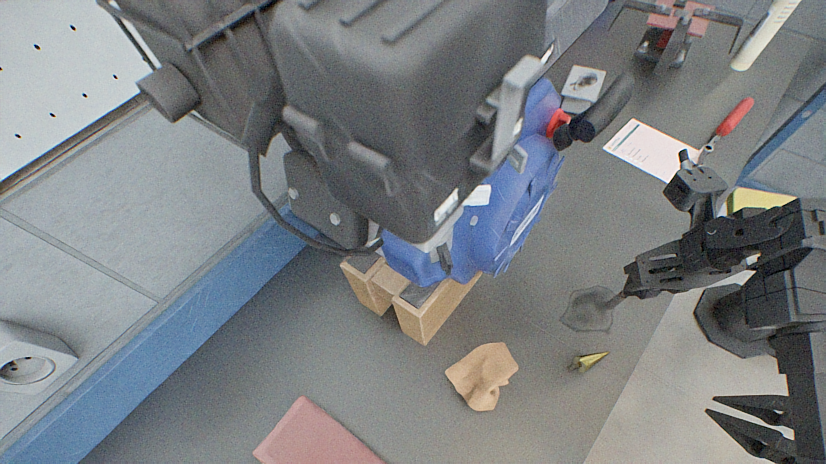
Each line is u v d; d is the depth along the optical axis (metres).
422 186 0.154
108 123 0.344
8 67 0.265
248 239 0.553
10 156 0.291
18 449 0.435
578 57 0.856
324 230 0.290
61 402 0.457
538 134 0.323
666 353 0.722
